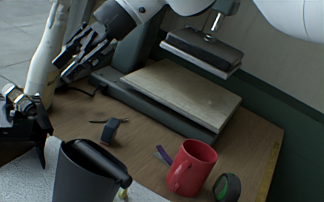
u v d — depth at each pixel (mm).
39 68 765
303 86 1281
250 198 872
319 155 1346
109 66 1114
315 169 1371
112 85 1020
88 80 1042
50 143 757
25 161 681
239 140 1117
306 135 1339
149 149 886
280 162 1413
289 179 1424
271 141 1204
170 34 965
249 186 916
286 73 1287
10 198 592
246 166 997
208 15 1314
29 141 730
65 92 961
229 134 1125
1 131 667
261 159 1067
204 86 1167
